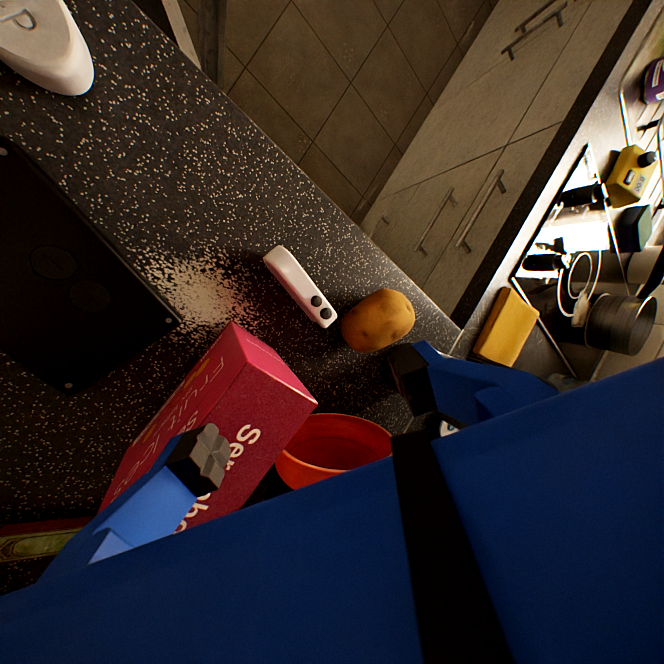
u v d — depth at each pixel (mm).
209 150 208
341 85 1092
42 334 174
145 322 200
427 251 650
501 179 573
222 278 234
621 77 457
